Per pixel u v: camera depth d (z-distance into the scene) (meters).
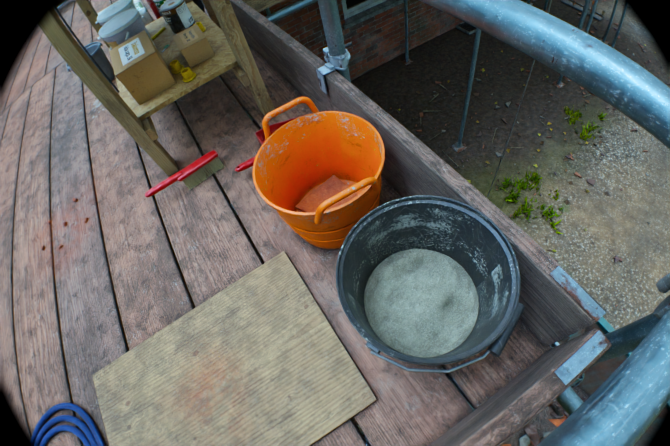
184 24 1.238
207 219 1.037
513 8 0.319
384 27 4.728
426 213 0.658
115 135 1.375
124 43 1.054
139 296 0.943
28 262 1.107
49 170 1.373
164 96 1.045
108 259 1.034
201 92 1.398
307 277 0.879
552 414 2.186
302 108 1.217
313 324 0.801
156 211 1.098
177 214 1.071
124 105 0.922
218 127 1.253
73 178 1.291
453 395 0.685
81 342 0.901
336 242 0.854
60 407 0.793
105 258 1.042
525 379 0.565
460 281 0.709
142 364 0.824
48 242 1.135
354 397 0.706
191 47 1.051
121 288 0.968
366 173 0.929
